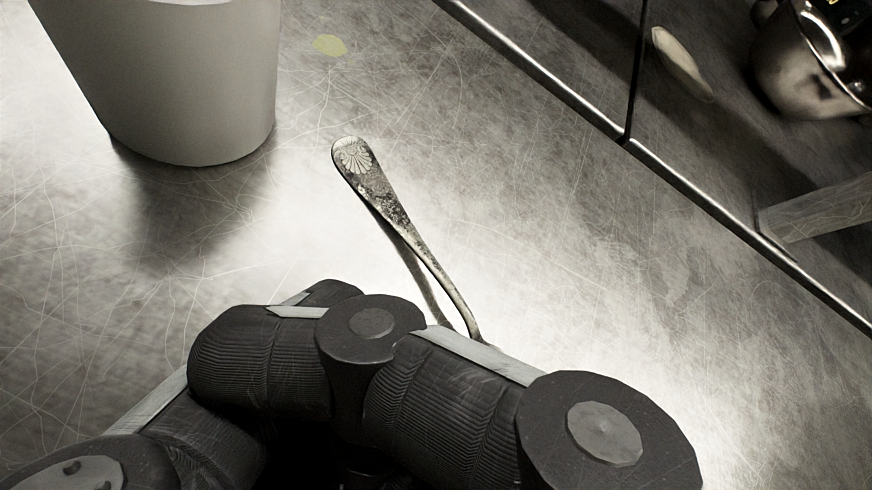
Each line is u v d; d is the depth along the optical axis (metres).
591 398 0.053
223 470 0.062
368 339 0.064
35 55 0.134
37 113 0.128
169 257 0.131
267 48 0.116
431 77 0.220
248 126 0.137
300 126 0.171
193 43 0.094
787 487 0.233
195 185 0.143
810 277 0.354
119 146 0.136
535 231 0.214
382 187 0.175
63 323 0.113
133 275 0.124
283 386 0.063
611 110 0.297
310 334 0.066
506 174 0.219
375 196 0.171
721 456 0.217
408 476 0.073
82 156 0.130
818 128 0.531
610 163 0.271
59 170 0.126
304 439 0.080
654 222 0.269
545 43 0.289
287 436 0.080
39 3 0.086
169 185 0.139
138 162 0.137
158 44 0.092
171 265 0.130
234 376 0.063
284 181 0.159
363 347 0.062
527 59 0.275
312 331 0.066
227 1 0.090
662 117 0.332
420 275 0.171
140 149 0.132
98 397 0.111
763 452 0.234
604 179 0.261
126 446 0.057
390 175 0.183
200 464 0.061
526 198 0.220
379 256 0.166
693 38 0.435
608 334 0.211
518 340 0.183
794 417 0.262
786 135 0.461
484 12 0.267
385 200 0.172
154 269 0.128
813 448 0.259
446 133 0.210
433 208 0.188
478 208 0.201
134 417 0.064
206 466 0.061
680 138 0.333
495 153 0.221
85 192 0.127
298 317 0.070
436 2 0.263
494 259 0.194
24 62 0.132
